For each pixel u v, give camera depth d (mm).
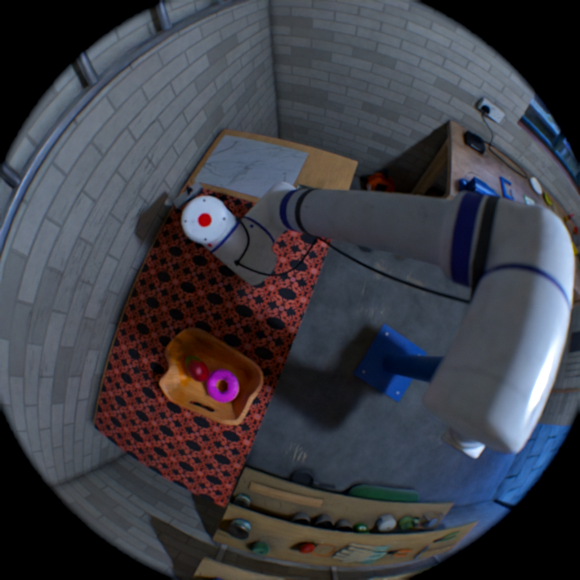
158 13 256
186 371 769
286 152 971
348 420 1528
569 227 891
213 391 724
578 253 816
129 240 778
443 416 180
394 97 1080
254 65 959
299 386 1587
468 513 1069
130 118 529
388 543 642
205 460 718
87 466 678
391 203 343
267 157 966
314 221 472
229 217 556
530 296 150
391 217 338
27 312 399
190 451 725
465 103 862
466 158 958
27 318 401
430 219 291
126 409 755
